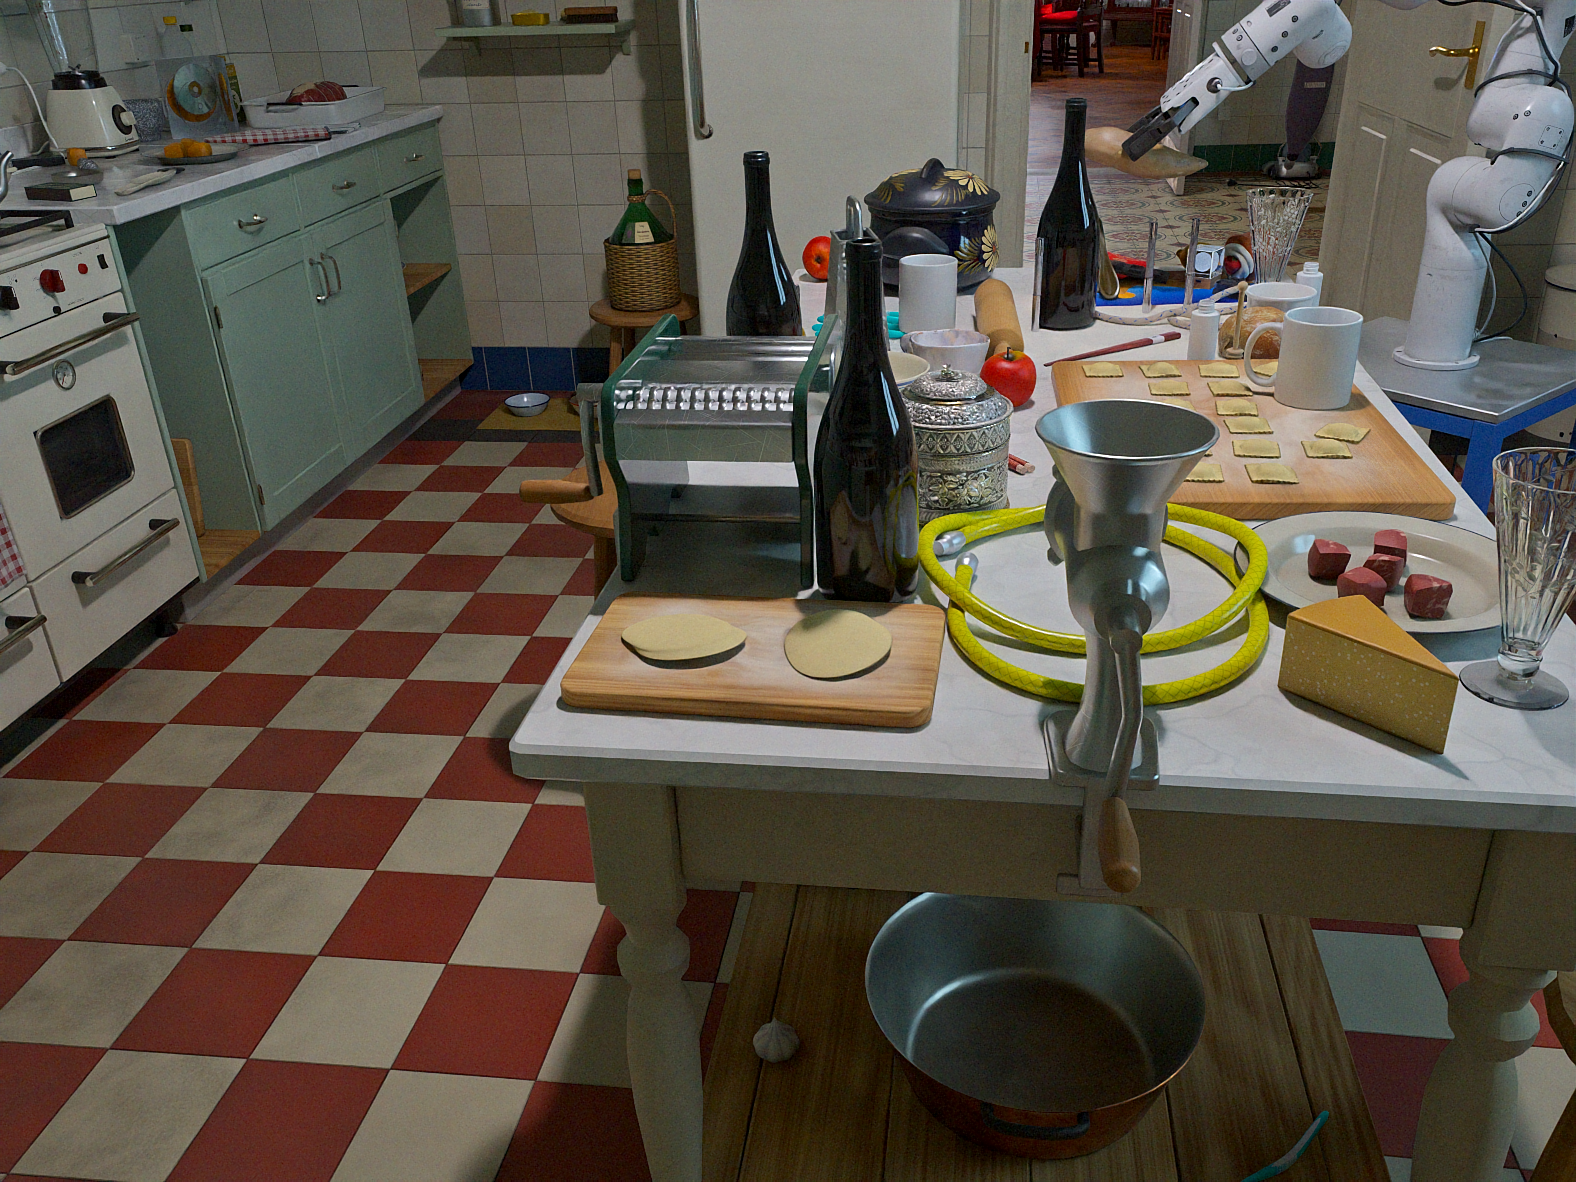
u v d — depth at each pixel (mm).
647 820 1007
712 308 3524
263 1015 1866
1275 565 1148
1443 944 1911
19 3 3221
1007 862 1006
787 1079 1465
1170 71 7517
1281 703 960
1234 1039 1497
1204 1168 1346
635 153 4033
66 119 3112
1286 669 967
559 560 3201
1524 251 3817
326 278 3300
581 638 1088
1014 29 3727
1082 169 1784
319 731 2537
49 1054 1819
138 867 2180
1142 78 12332
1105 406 859
